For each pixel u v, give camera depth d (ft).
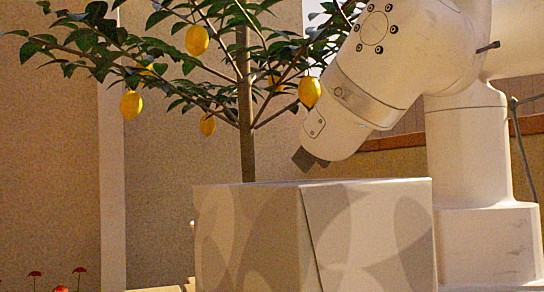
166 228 7.731
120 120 6.980
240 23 4.009
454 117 1.816
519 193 3.936
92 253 7.474
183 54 6.110
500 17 1.752
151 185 7.714
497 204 1.770
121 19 7.753
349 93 1.454
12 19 7.409
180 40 7.939
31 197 7.331
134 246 7.611
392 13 1.362
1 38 7.362
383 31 1.372
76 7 7.615
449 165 1.824
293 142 8.273
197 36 4.336
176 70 7.898
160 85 4.951
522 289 1.686
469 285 1.688
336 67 1.482
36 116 7.405
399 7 1.354
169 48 5.634
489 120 1.797
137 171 7.679
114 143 6.945
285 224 0.922
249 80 5.472
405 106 1.475
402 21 1.344
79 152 7.508
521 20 1.713
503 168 1.807
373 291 0.974
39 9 7.498
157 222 7.705
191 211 7.830
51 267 7.342
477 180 1.784
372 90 1.422
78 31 4.279
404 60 1.365
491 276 1.695
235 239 1.055
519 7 1.731
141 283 7.607
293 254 0.905
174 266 7.728
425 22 1.327
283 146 8.229
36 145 7.383
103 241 6.846
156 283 7.655
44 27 7.499
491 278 1.695
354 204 0.963
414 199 1.053
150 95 7.786
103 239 6.847
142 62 4.750
